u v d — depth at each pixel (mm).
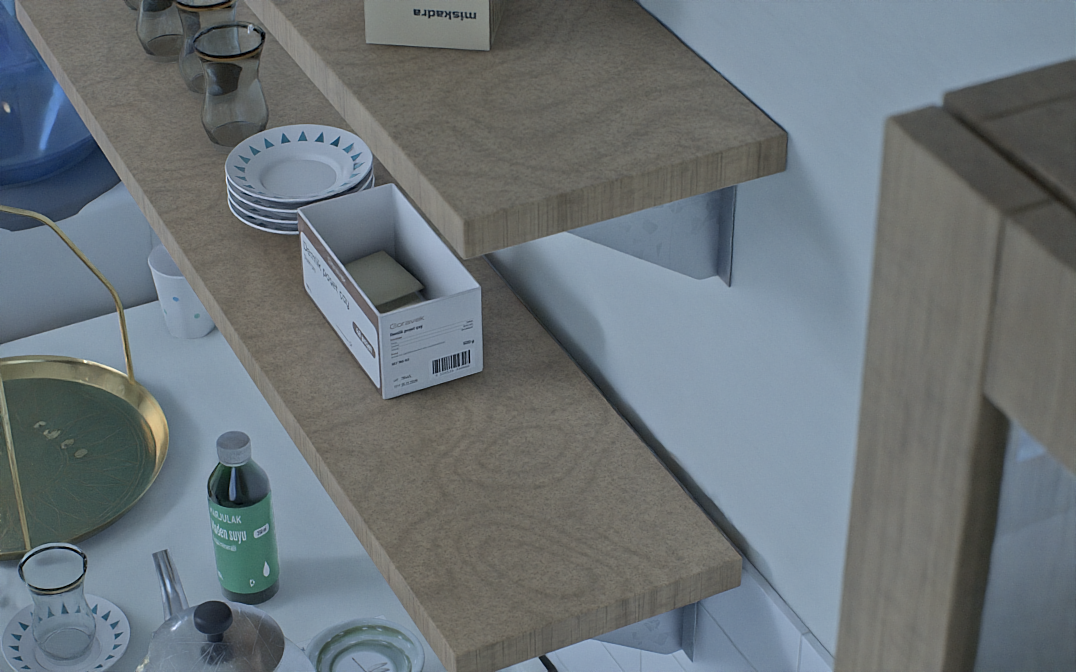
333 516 2106
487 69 1353
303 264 1685
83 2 2084
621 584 1442
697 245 1400
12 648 1940
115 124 1904
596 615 1428
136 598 2016
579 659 1803
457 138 1290
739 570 1467
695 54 1367
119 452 2180
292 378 1617
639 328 1554
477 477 1528
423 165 1267
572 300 1646
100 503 2119
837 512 1363
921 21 1141
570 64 1358
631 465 1537
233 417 2226
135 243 2407
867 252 1252
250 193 1723
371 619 1879
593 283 1604
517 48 1374
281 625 1988
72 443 2191
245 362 1660
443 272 1639
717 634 1549
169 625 1587
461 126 1301
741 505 1481
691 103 1320
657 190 1271
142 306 2378
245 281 1715
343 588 2027
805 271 1322
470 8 1356
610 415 1581
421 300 1690
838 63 1226
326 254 1627
